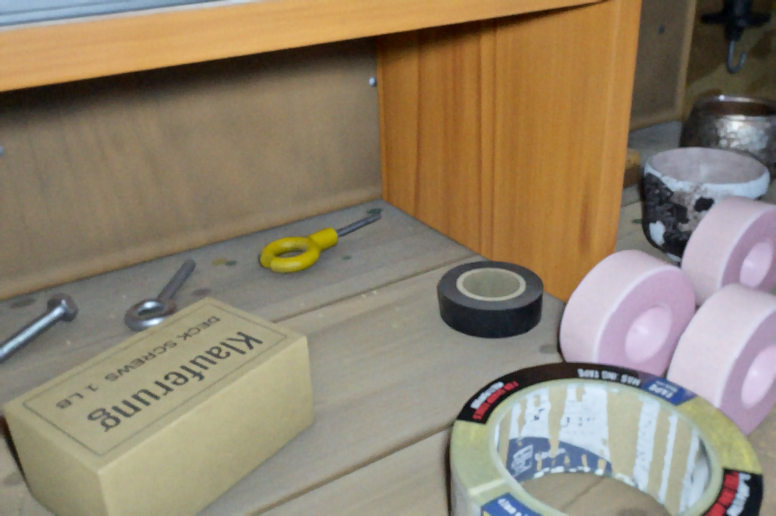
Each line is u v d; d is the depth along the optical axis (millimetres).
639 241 533
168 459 291
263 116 541
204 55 260
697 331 317
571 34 393
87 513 289
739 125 553
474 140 491
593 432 315
